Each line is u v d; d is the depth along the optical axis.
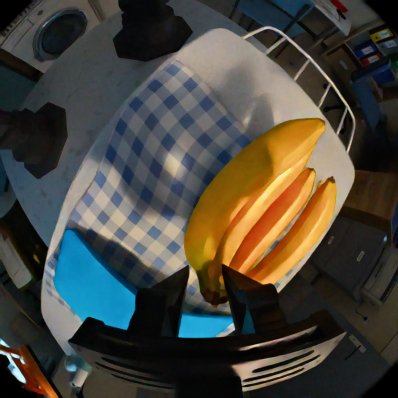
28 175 0.287
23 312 0.661
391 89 0.461
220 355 0.053
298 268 0.228
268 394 0.448
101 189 0.175
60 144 0.282
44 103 0.256
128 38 0.223
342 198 0.215
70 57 0.236
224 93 0.170
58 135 0.277
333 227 1.030
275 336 0.053
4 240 0.538
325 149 0.196
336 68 0.903
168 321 0.079
